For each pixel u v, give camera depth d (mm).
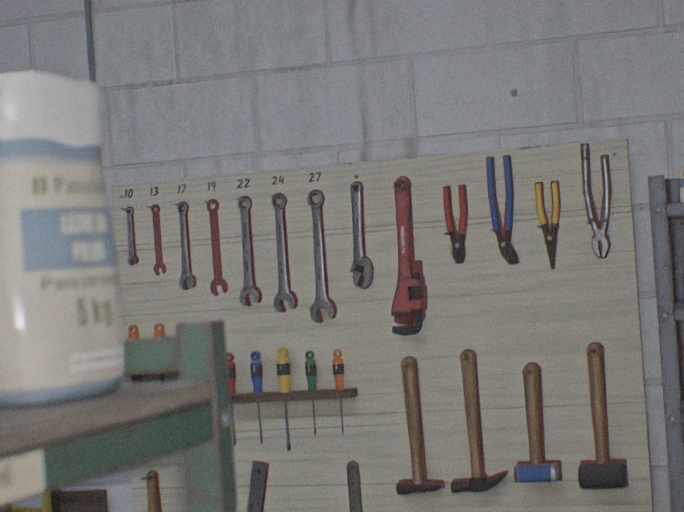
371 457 4104
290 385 4166
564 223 3942
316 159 4168
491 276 4000
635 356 3897
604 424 3896
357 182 4098
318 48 4158
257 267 4186
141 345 1785
